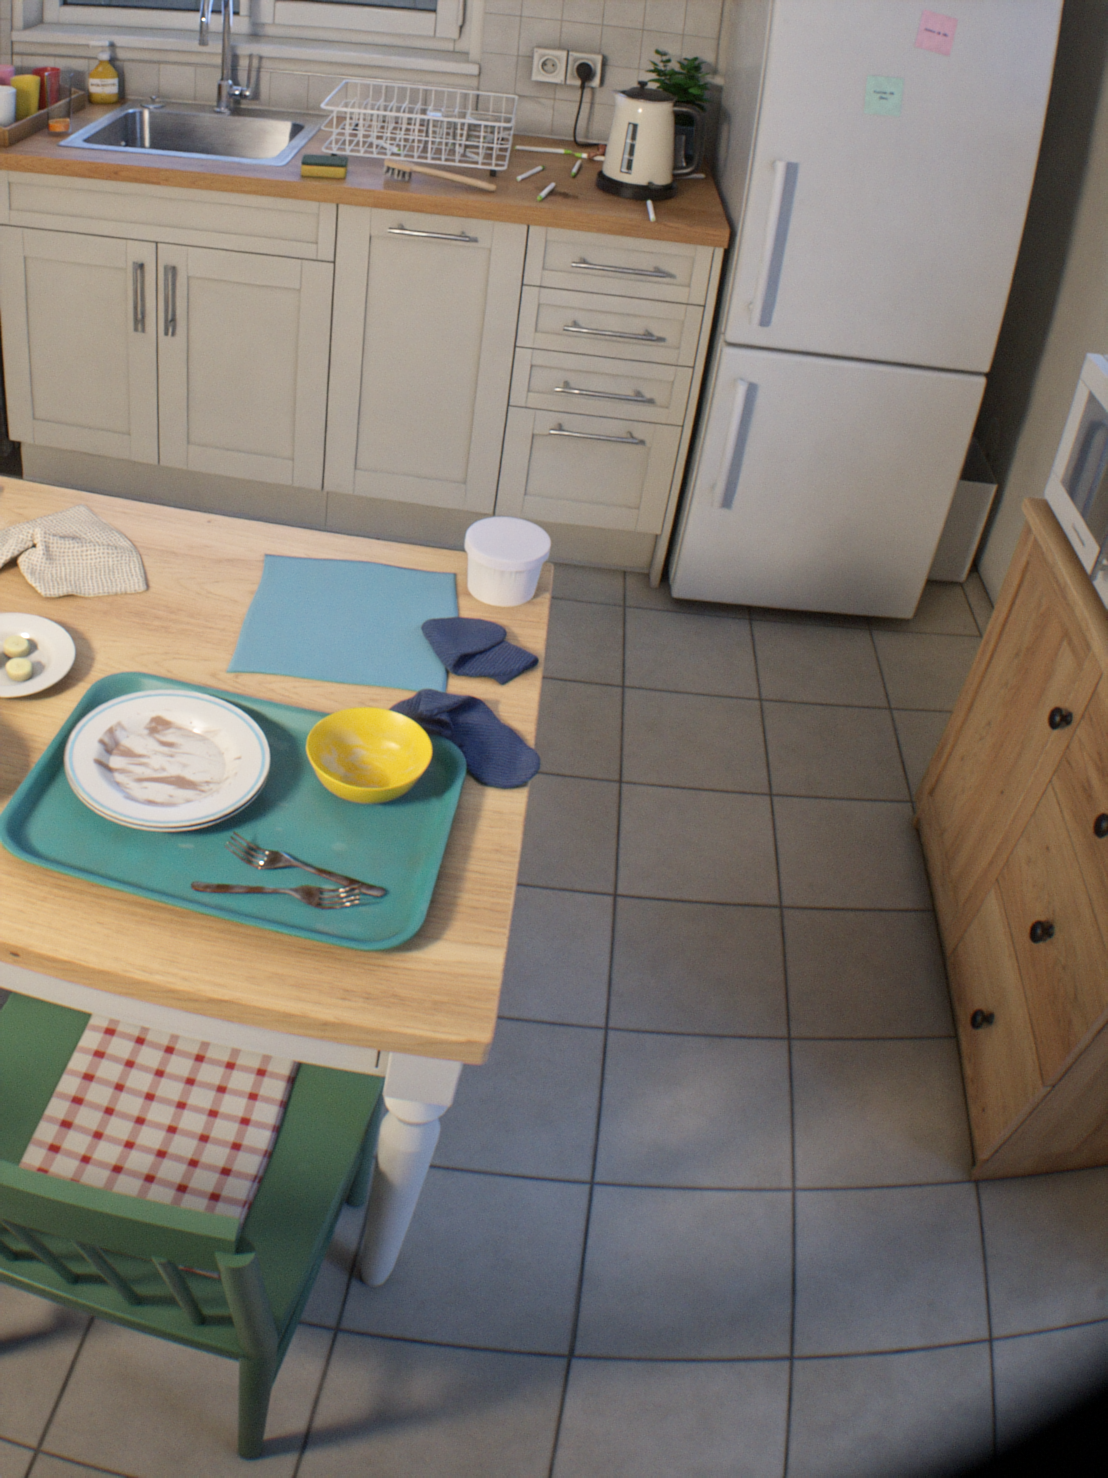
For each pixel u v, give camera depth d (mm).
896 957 1657
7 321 2843
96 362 2839
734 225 2445
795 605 2577
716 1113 1402
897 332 2311
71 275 2771
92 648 1307
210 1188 924
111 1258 838
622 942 1748
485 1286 1144
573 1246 1200
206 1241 565
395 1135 958
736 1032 1548
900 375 2341
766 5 2245
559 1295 1123
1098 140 2341
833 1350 974
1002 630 1732
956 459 2376
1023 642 1639
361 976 899
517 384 2632
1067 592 1480
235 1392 977
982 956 1438
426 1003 872
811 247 2292
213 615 1383
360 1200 1264
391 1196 1007
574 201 2496
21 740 1153
